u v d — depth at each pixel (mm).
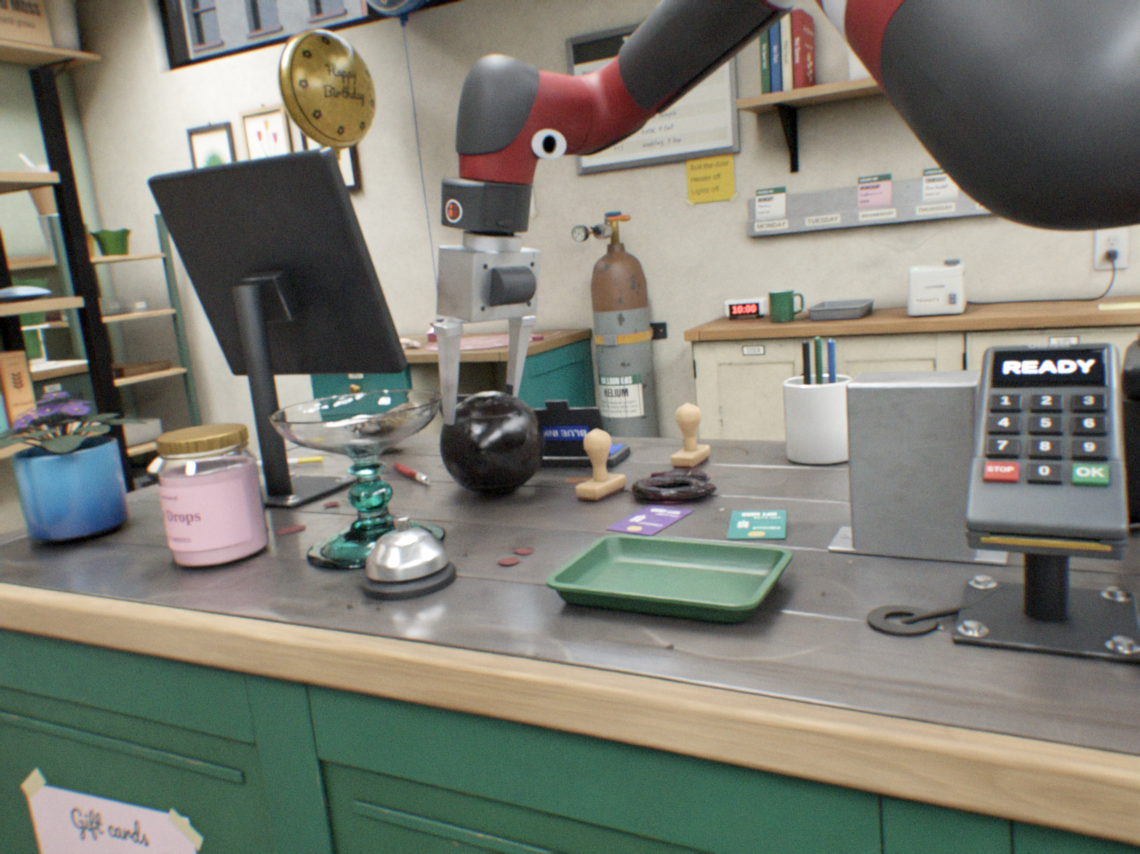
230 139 4117
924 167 2872
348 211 1074
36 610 892
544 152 1001
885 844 558
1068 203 450
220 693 820
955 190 2835
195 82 4165
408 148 3722
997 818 523
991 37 444
